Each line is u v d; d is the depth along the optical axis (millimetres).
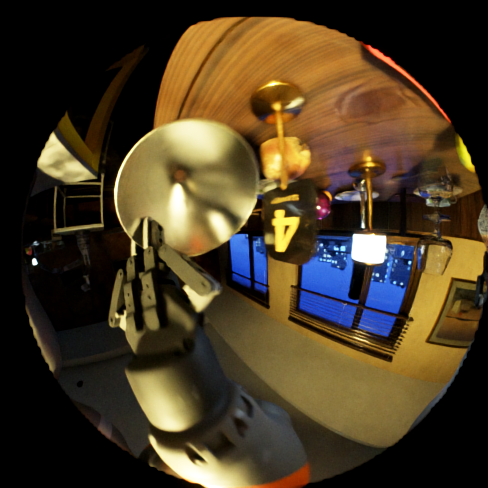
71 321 948
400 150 119
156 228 104
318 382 888
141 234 101
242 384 1108
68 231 597
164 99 69
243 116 118
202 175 157
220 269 3262
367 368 859
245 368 1329
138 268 95
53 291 728
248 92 82
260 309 2249
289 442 50
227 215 179
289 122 129
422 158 105
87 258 872
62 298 870
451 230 355
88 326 1182
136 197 86
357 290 357
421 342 518
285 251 128
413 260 665
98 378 618
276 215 130
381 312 822
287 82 67
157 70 201
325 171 278
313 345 1379
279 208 125
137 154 57
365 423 355
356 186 313
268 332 1712
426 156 94
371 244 227
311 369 1053
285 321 1823
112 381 702
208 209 177
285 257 129
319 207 359
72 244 1059
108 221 1515
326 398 707
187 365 58
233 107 102
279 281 1807
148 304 73
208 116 111
